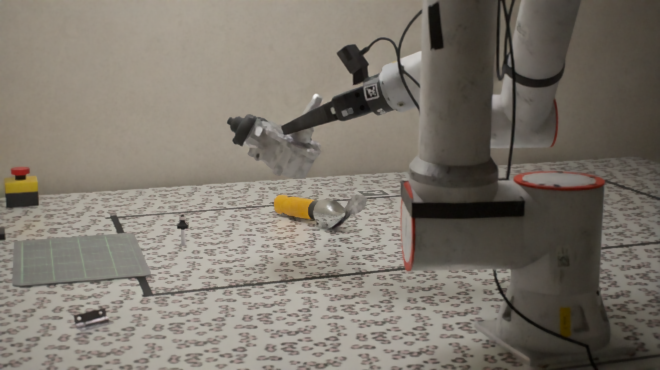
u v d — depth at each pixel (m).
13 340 1.382
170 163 2.445
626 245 1.865
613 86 2.796
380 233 1.960
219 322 1.453
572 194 1.278
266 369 1.277
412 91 1.562
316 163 2.563
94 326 1.433
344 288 1.611
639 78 2.817
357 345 1.360
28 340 1.382
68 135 2.357
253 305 1.528
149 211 2.152
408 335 1.397
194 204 2.218
